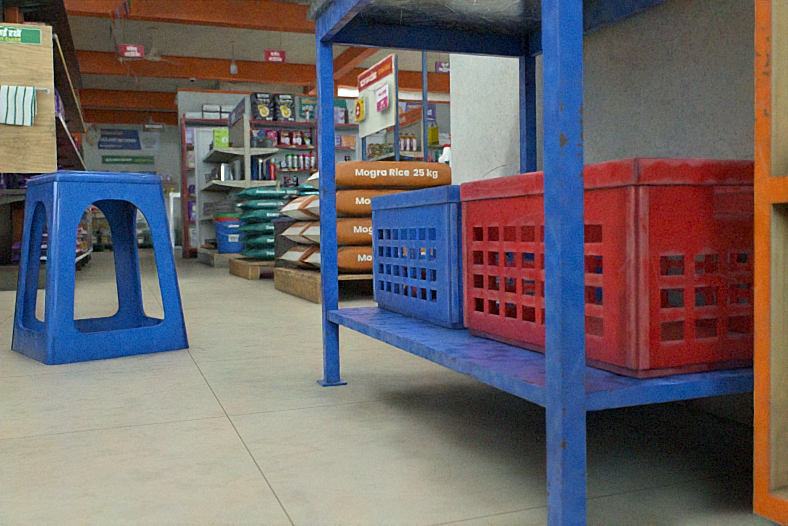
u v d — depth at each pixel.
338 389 1.543
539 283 0.977
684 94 1.326
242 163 7.765
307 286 3.547
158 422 1.299
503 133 1.948
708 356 0.838
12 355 2.065
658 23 1.383
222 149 7.481
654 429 1.197
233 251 7.204
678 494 0.906
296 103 10.656
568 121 0.730
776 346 0.706
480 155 2.074
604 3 1.459
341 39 1.582
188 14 9.251
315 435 1.198
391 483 0.964
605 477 0.972
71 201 1.952
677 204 0.815
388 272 1.626
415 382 1.599
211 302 3.544
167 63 12.482
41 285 4.632
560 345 0.737
